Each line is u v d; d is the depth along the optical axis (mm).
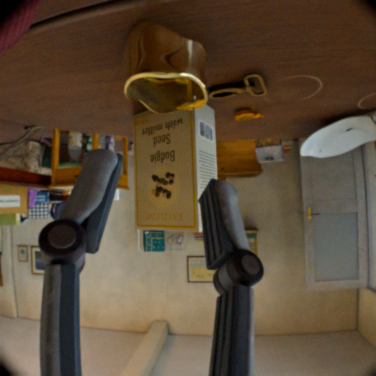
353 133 372
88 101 245
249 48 169
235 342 56
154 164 269
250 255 76
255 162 2634
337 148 403
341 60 179
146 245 2964
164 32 135
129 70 141
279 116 313
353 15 126
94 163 77
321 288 2734
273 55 177
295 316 2909
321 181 2822
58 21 129
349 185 2757
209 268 83
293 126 357
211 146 271
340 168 2787
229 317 63
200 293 3081
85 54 165
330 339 2681
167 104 196
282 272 2966
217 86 228
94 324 3240
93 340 2918
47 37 140
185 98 189
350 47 160
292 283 2942
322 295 2882
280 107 283
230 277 73
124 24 138
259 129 369
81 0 114
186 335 3069
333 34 148
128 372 2041
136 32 138
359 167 2732
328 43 158
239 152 2663
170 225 254
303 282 2925
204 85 156
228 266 74
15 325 3129
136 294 3187
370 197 2736
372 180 2744
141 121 283
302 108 285
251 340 58
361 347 2383
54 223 57
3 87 194
